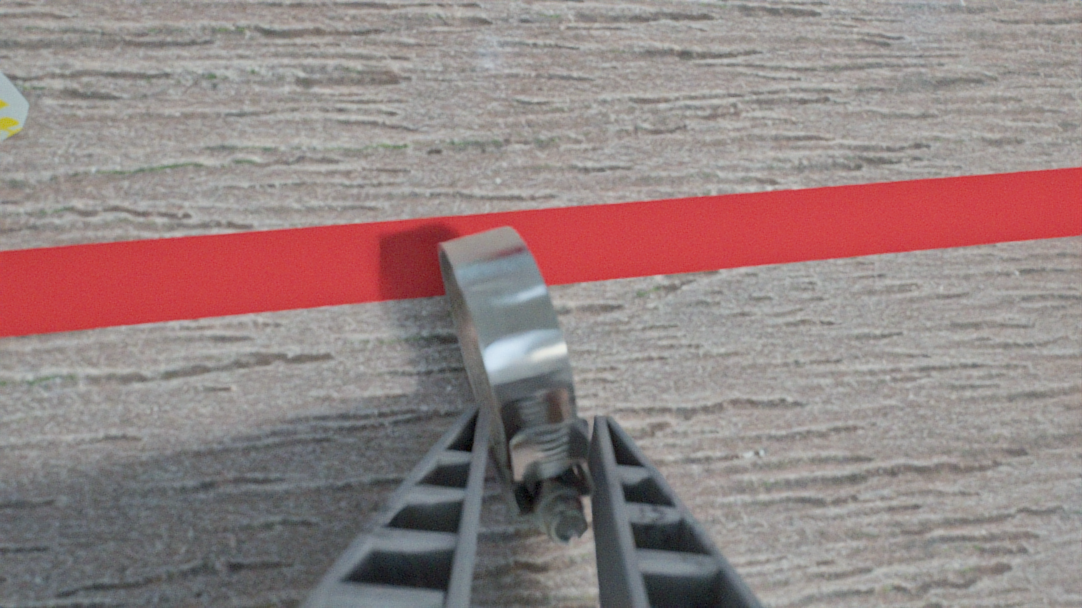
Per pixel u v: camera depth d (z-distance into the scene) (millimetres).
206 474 167
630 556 113
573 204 198
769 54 220
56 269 176
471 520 118
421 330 182
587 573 170
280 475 168
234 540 163
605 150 204
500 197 196
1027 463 192
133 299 176
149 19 198
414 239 189
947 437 191
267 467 169
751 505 180
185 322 176
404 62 204
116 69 193
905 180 213
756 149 210
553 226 195
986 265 208
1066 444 195
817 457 185
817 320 196
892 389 193
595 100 208
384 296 184
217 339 176
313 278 183
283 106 195
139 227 181
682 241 198
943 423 192
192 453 167
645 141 206
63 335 172
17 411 166
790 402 189
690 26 219
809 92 218
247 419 171
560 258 192
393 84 201
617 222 197
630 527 127
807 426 187
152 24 198
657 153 205
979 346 200
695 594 114
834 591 176
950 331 200
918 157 216
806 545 179
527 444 129
